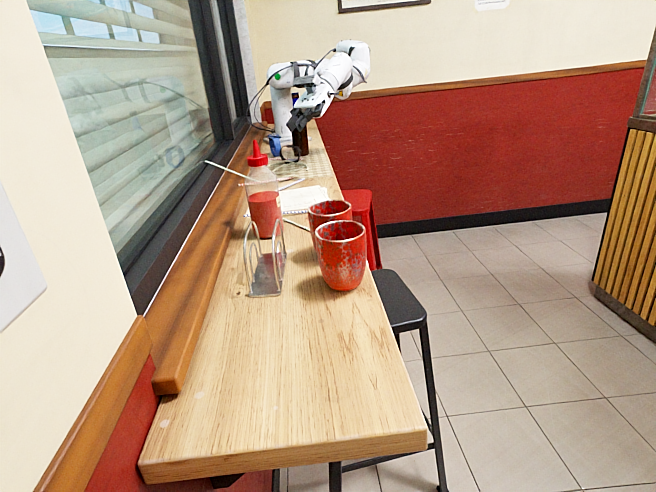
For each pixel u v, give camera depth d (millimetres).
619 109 2588
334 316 575
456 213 2828
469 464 1289
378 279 1157
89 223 359
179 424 427
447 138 2597
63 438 293
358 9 2237
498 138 2618
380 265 2079
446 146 2619
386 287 1115
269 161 1462
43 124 309
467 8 2285
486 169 2703
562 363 1637
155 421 433
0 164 261
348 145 2577
